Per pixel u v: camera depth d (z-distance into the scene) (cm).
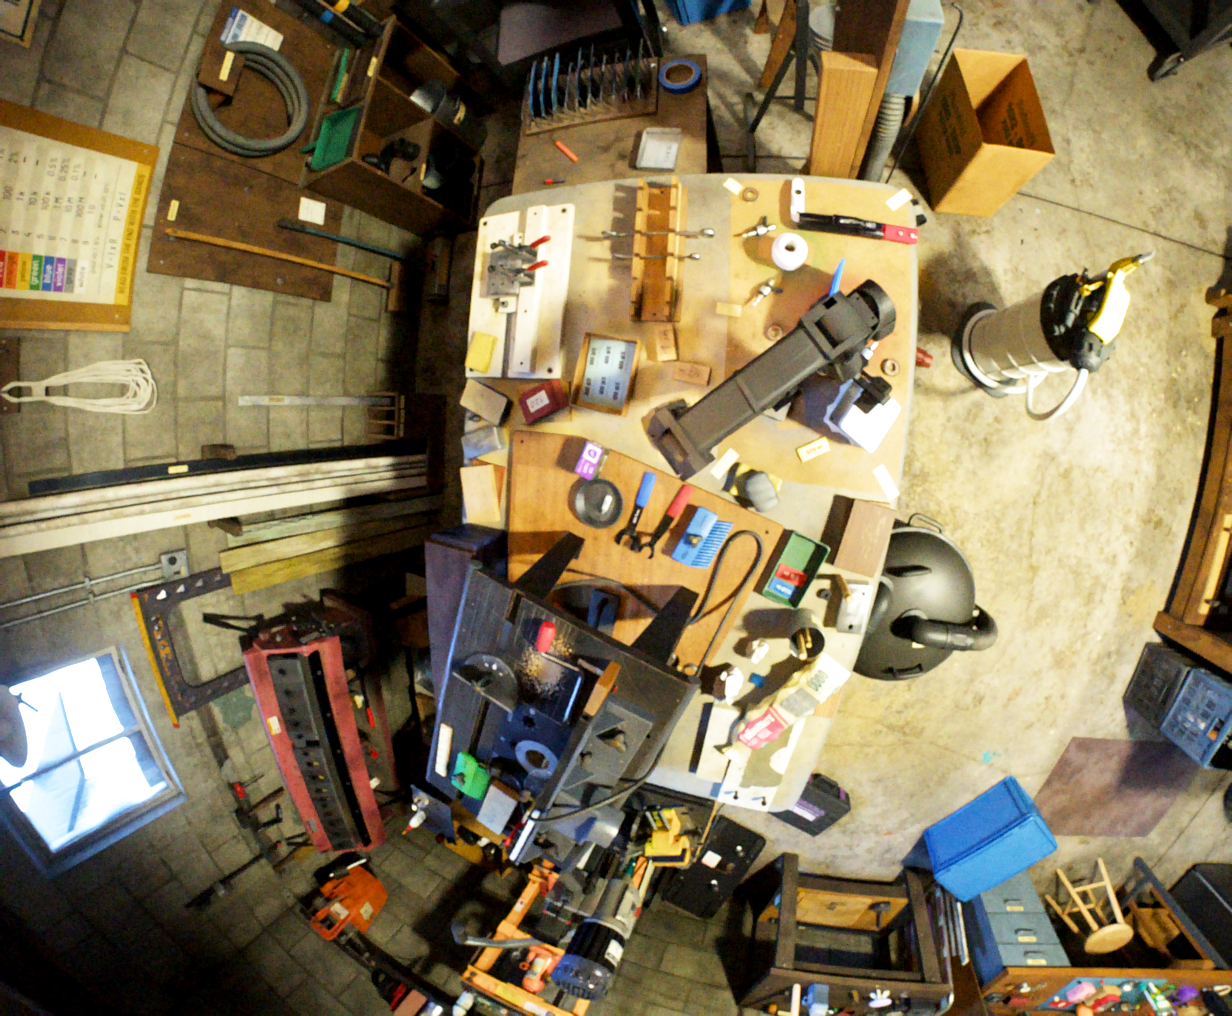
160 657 105.2
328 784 143.3
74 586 76.8
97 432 83.1
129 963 60.4
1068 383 106.3
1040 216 97.2
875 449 71.8
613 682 58.9
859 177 72.3
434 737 77.7
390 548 206.4
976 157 78.1
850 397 72.0
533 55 104.4
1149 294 79.1
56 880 50.1
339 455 169.8
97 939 54.1
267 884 136.4
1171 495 86.1
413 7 122.5
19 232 45.3
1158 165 61.8
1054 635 118.9
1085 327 61.0
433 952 146.4
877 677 106.2
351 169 125.3
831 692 76.2
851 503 73.4
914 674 95.3
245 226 114.6
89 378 73.5
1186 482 81.5
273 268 131.8
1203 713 63.4
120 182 66.8
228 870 117.9
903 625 96.0
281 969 109.0
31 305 54.5
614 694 58.7
